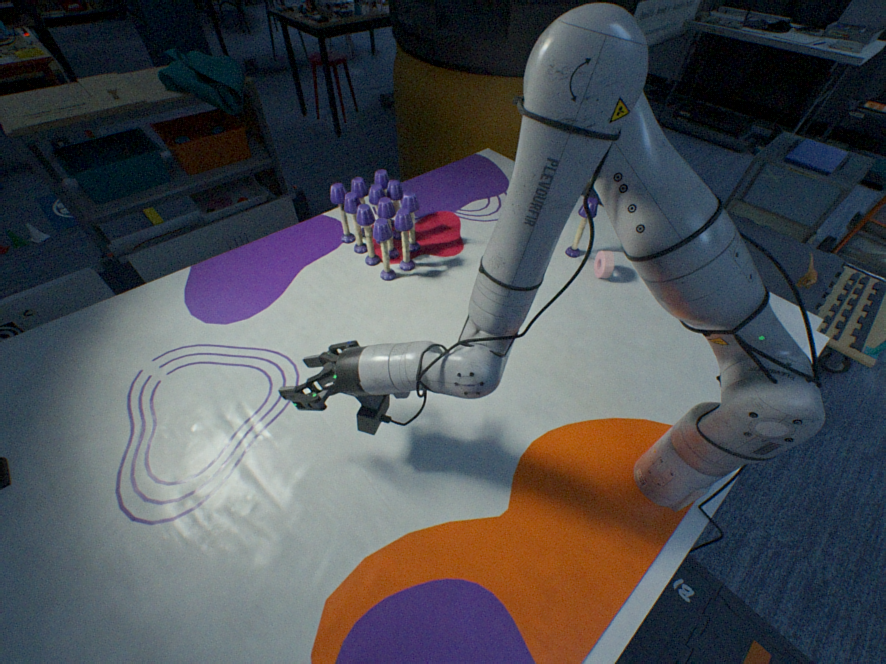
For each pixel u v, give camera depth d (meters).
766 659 1.119
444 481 0.674
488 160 1.429
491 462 0.697
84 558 0.587
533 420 0.753
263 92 3.834
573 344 0.877
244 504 0.641
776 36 2.770
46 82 3.865
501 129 1.487
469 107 1.454
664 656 1.118
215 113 2.030
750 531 1.349
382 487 0.664
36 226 2.360
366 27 2.882
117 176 1.681
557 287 0.997
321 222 1.155
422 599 0.564
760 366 0.411
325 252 1.065
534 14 1.224
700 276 0.363
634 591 0.579
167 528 0.616
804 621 1.188
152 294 0.946
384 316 0.918
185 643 0.526
